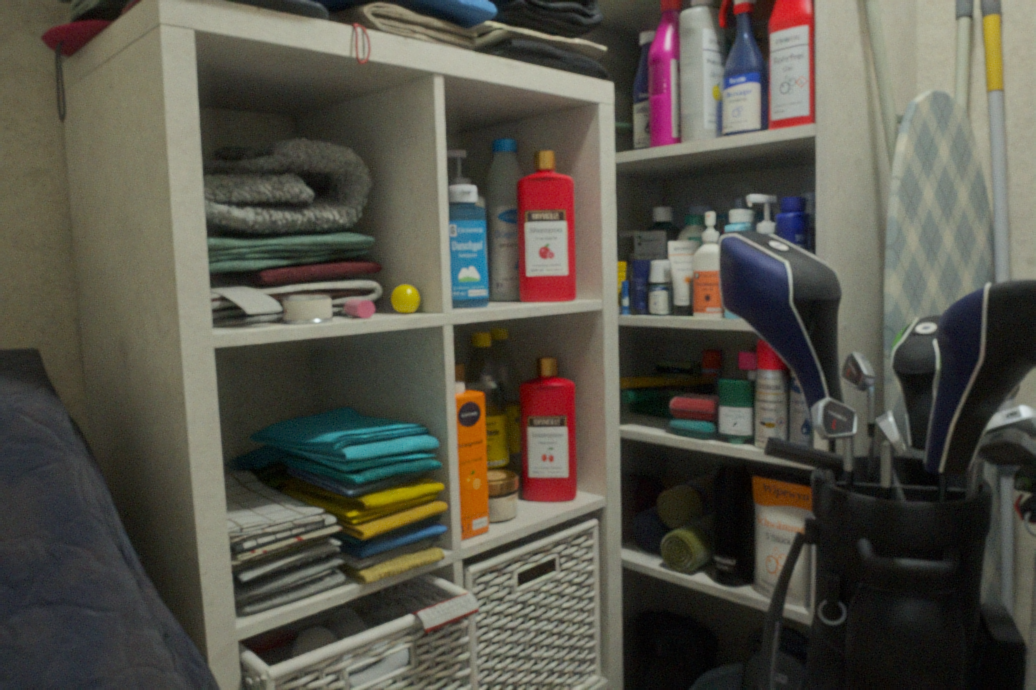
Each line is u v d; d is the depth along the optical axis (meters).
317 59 0.989
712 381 1.744
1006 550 1.352
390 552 1.079
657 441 1.499
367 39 0.989
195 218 0.856
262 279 1.032
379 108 1.178
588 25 1.306
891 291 1.228
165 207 0.849
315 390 1.397
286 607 0.975
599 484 1.407
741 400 1.377
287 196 1.041
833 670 1.019
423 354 1.159
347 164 1.106
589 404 1.406
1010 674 0.964
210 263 0.993
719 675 1.625
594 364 1.388
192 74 0.844
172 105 0.831
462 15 1.105
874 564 0.926
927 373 1.097
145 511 0.998
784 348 1.102
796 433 1.303
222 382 1.299
